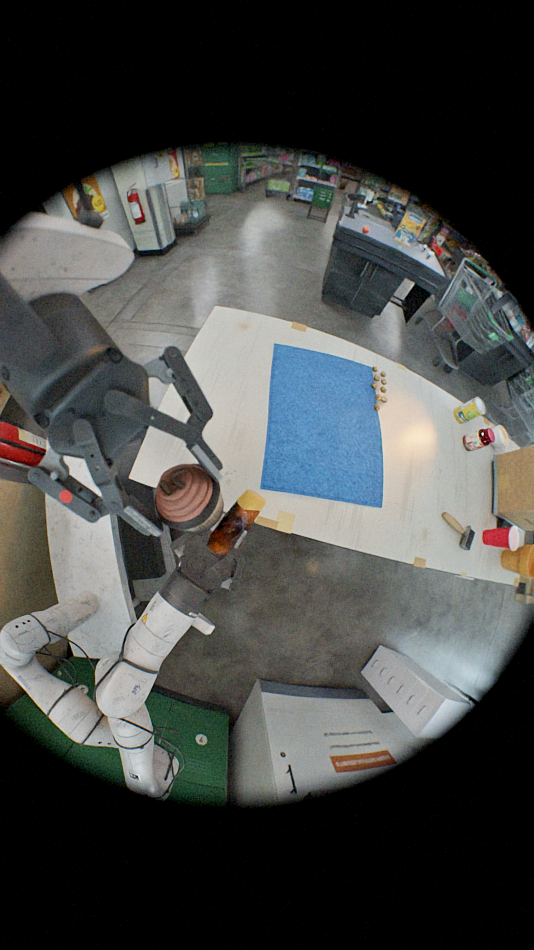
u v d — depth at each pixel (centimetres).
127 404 10.9
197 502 15.5
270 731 64.4
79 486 12.8
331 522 50.2
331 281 151.9
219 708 102.0
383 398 56.1
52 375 7.4
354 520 50.2
